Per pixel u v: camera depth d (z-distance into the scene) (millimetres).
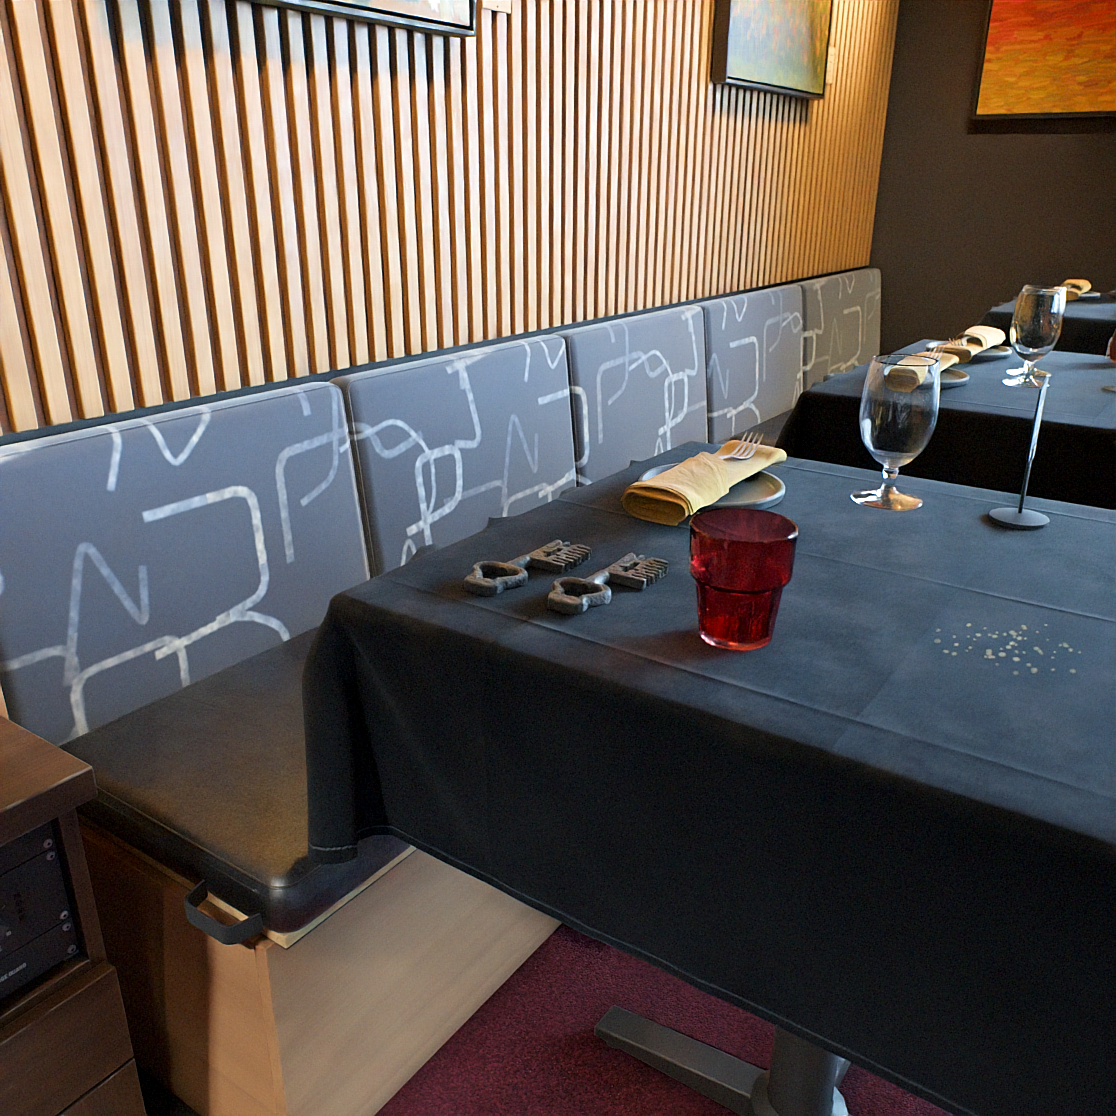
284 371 1536
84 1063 1026
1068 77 3162
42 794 898
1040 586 892
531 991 1418
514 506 1977
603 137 2110
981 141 3393
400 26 1556
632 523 1045
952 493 1155
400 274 1718
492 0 1734
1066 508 1105
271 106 1416
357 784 891
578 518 1059
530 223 1965
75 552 1238
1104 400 1651
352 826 855
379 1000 1185
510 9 1777
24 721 1216
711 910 716
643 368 2328
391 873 1151
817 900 659
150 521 1317
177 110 1299
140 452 1299
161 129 1296
